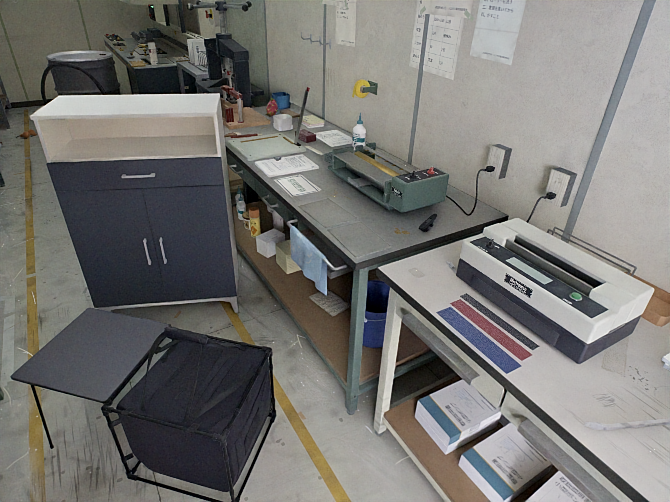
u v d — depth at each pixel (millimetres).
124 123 2202
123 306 2404
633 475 879
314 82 2922
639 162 1346
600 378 1090
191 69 3863
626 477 875
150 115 1910
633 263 1437
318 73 2849
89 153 2036
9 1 5481
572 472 988
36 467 1748
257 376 1632
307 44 2877
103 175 2013
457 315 1277
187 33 4724
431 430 1705
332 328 2232
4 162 4381
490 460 1572
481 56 1740
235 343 1774
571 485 1443
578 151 1501
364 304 1663
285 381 2142
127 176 2008
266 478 1733
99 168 1993
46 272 2847
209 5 3049
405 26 2063
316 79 2890
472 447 1614
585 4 1365
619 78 1334
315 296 2435
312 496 1678
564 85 1486
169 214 2165
